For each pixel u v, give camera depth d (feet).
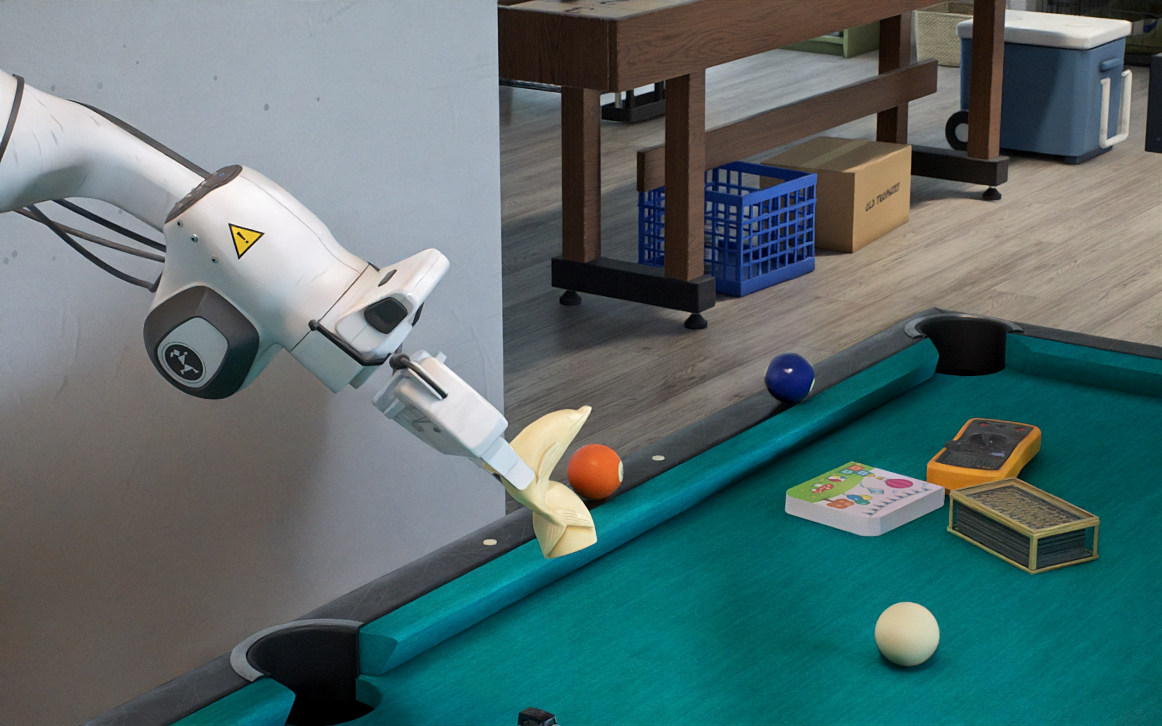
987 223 22.108
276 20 11.283
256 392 11.616
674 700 6.766
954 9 30.445
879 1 20.006
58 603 10.761
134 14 10.528
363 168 11.990
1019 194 23.202
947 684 6.861
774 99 27.761
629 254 21.086
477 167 12.763
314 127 11.634
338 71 11.709
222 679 6.600
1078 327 18.892
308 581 12.189
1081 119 24.241
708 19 17.868
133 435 10.971
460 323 12.875
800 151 21.723
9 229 10.147
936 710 6.699
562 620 7.306
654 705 6.736
